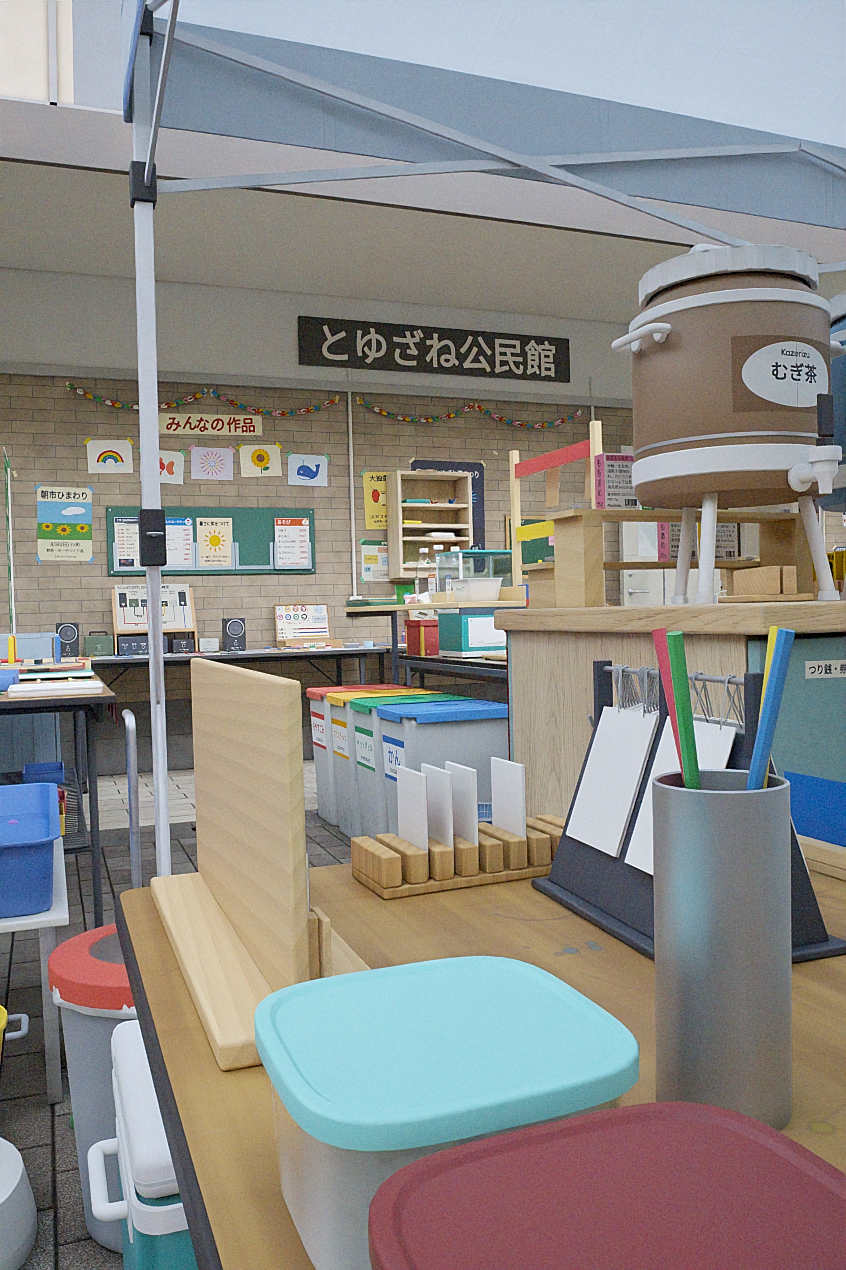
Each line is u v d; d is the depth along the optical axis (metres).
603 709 0.696
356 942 0.594
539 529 3.421
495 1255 0.210
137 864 1.992
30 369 5.494
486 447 6.539
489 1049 0.312
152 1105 1.049
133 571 5.727
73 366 5.577
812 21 1.974
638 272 5.847
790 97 2.164
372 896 0.690
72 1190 1.528
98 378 5.647
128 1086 1.100
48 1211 1.473
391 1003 0.352
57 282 5.564
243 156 4.402
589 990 0.509
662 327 1.180
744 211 2.234
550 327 6.701
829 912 0.624
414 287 6.029
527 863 0.738
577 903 0.641
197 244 5.222
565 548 1.433
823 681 1.017
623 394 6.916
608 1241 0.214
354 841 0.735
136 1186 0.957
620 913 0.603
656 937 0.384
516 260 5.601
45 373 5.523
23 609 5.528
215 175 4.359
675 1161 0.245
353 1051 0.313
